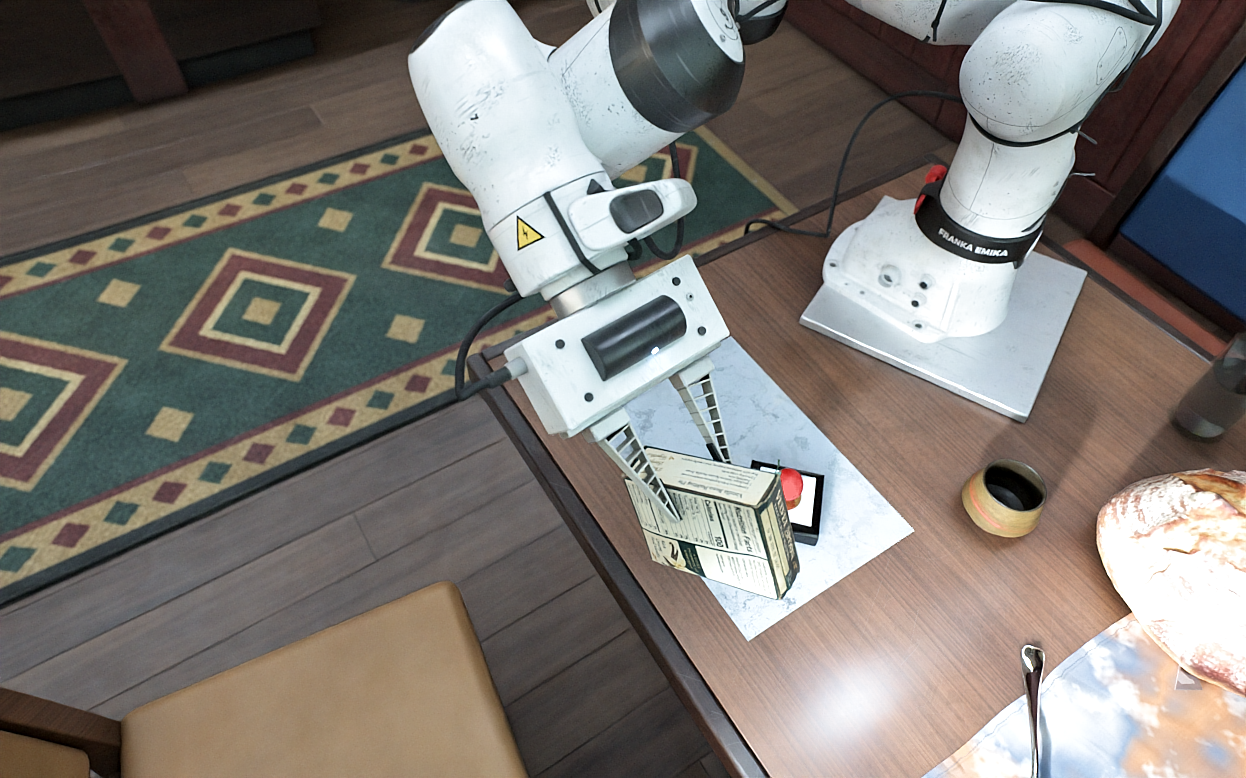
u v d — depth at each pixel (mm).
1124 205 1472
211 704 970
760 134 2500
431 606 1052
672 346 548
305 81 2568
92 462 1700
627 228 500
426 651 1016
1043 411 938
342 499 1674
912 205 981
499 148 499
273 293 2009
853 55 2706
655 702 1451
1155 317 1036
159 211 2169
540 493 1700
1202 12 1828
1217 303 1397
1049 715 727
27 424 1751
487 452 1757
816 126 2535
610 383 523
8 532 1600
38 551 1578
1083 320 1029
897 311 994
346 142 2391
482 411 1823
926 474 879
